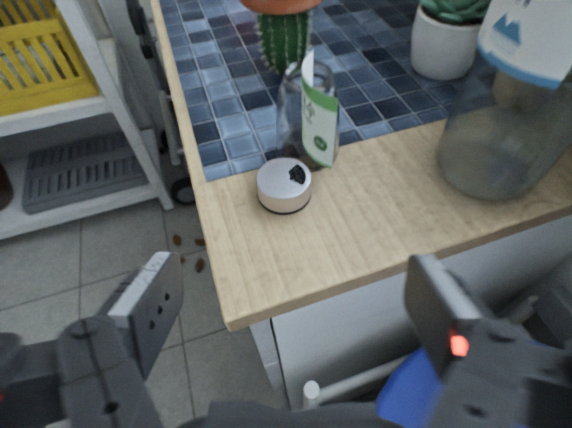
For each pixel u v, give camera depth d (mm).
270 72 440
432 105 391
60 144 1418
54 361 80
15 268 1227
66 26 866
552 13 188
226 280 273
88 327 81
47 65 874
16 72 942
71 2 767
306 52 424
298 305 276
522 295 568
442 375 95
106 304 100
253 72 441
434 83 415
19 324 1106
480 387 62
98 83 915
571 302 415
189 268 1205
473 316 89
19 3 977
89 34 825
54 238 1297
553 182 321
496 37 220
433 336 101
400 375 384
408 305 124
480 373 65
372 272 275
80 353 75
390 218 303
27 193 1203
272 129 375
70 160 1287
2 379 72
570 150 344
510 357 75
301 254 285
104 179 1233
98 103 959
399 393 373
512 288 510
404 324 460
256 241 293
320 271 275
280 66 415
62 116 954
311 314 316
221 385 982
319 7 541
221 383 985
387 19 512
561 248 428
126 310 91
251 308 259
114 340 79
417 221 300
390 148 354
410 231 294
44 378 76
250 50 473
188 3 565
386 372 481
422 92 405
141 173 1244
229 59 461
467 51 379
